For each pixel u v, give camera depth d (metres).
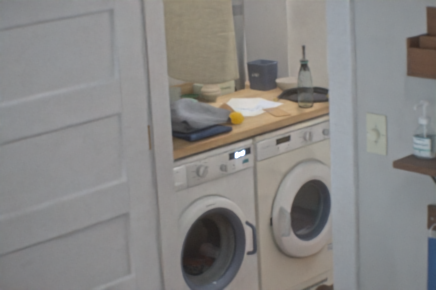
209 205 4.144
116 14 3.381
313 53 4.873
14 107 3.156
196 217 4.102
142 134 3.545
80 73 3.330
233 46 4.013
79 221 3.408
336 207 2.997
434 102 2.681
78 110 3.335
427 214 2.761
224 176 4.244
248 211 4.380
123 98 3.460
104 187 3.464
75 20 3.281
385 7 2.725
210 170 4.173
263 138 4.369
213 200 4.163
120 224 3.551
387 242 2.906
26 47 3.165
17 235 3.238
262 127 4.338
